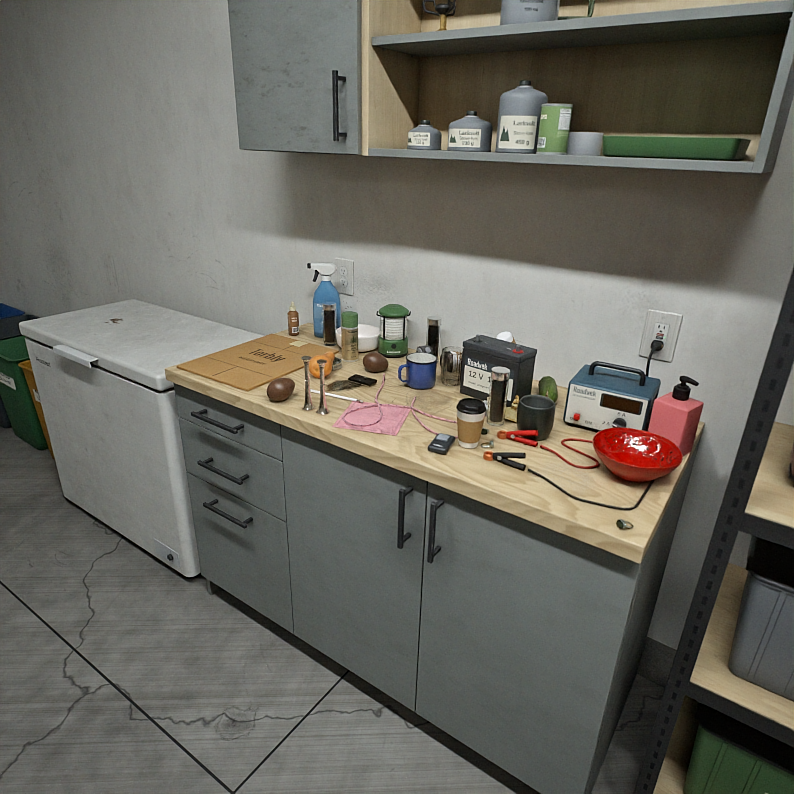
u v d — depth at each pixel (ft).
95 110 8.262
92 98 8.212
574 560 3.660
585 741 4.099
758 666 3.828
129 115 7.860
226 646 6.192
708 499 5.010
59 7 7.983
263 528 5.626
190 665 5.957
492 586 4.136
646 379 4.596
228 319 8.043
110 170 8.519
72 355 6.522
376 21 4.592
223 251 7.643
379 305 6.418
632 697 5.751
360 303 6.568
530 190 5.040
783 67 3.190
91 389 6.798
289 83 5.067
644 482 3.912
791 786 3.929
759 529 3.335
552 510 3.581
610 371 4.740
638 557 3.315
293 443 4.928
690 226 4.422
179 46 6.908
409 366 5.229
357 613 5.183
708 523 5.078
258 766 5.017
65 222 9.735
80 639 6.225
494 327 5.676
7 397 9.856
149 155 7.888
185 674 5.856
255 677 5.846
